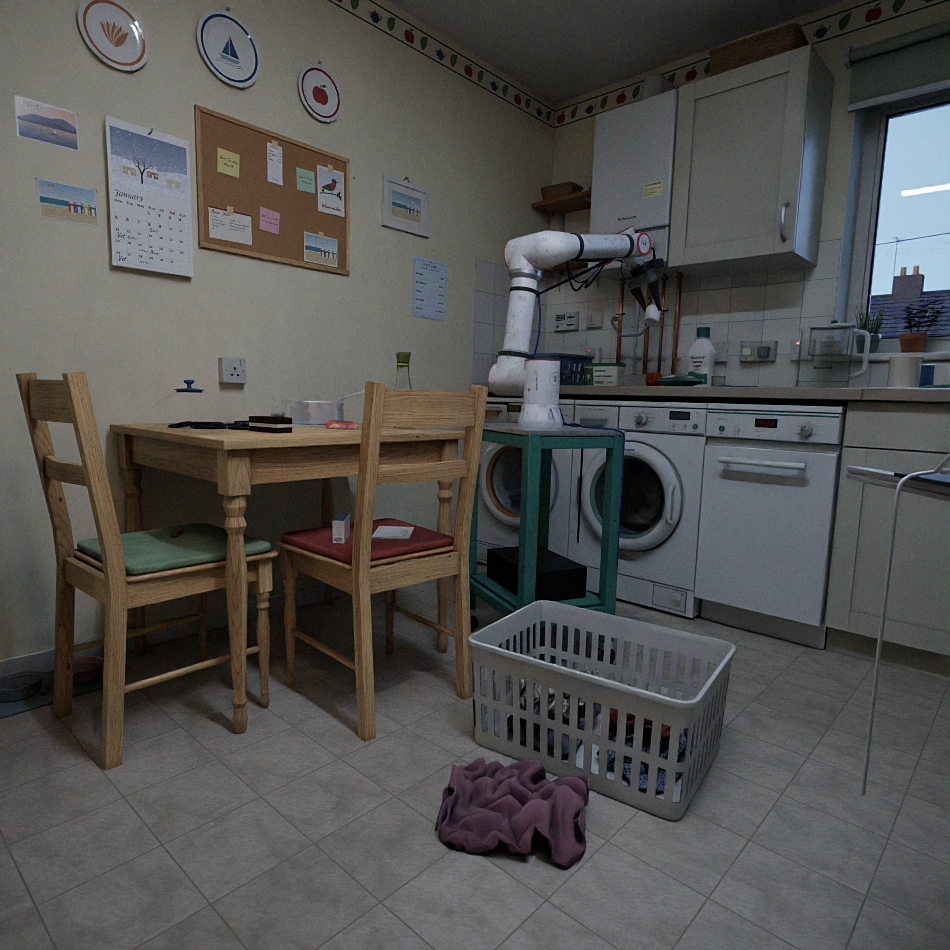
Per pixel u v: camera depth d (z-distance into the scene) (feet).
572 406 8.973
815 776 4.763
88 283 6.094
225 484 4.816
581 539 9.065
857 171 8.423
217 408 7.166
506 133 10.206
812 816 4.299
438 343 9.594
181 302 6.751
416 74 8.739
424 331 9.358
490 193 10.081
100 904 3.416
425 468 5.139
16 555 5.899
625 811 4.301
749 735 5.326
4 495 5.781
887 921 3.439
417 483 9.584
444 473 5.308
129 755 4.804
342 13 7.797
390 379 8.979
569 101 10.841
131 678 6.075
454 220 9.565
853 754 5.077
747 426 7.300
